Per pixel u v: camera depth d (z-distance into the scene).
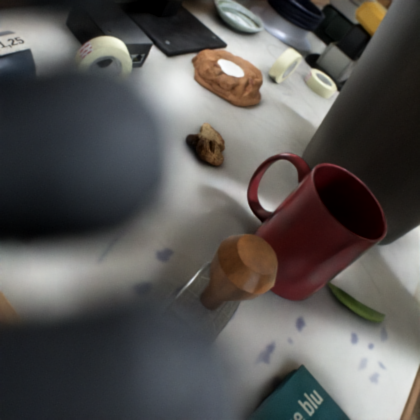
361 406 0.351
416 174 0.427
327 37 0.934
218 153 0.449
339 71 0.781
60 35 0.465
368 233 0.376
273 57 0.727
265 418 0.282
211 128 0.472
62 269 0.296
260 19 0.819
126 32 0.466
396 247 0.544
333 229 0.327
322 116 0.673
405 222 0.481
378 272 0.488
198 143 0.443
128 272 0.323
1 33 0.309
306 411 0.302
